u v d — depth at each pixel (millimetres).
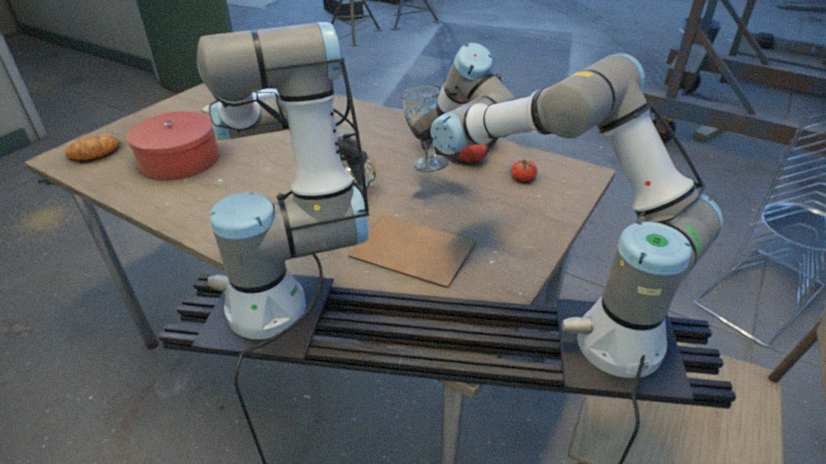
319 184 747
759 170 2706
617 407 1105
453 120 830
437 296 910
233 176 1272
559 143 2926
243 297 798
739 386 1142
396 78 3653
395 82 3598
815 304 1957
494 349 844
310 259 1034
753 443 1036
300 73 679
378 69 3784
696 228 735
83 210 1436
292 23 4650
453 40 4271
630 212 2418
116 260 1568
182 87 3402
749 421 1074
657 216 756
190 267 2133
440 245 1058
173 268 2129
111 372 1728
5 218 2401
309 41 670
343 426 1576
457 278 990
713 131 2951
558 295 1504
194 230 1107
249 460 1492
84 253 2204
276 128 889
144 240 2270
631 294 703
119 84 3616
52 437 1542
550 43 4216
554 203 1179
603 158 2798
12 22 4466
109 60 3987
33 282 2065
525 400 1645
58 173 1290
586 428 1068
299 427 1574
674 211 744
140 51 3736
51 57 4063
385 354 818
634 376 767
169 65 3354
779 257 2108
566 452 1508
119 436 1547
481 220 1131
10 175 2696
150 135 1250
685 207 737
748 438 1044
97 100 3416
